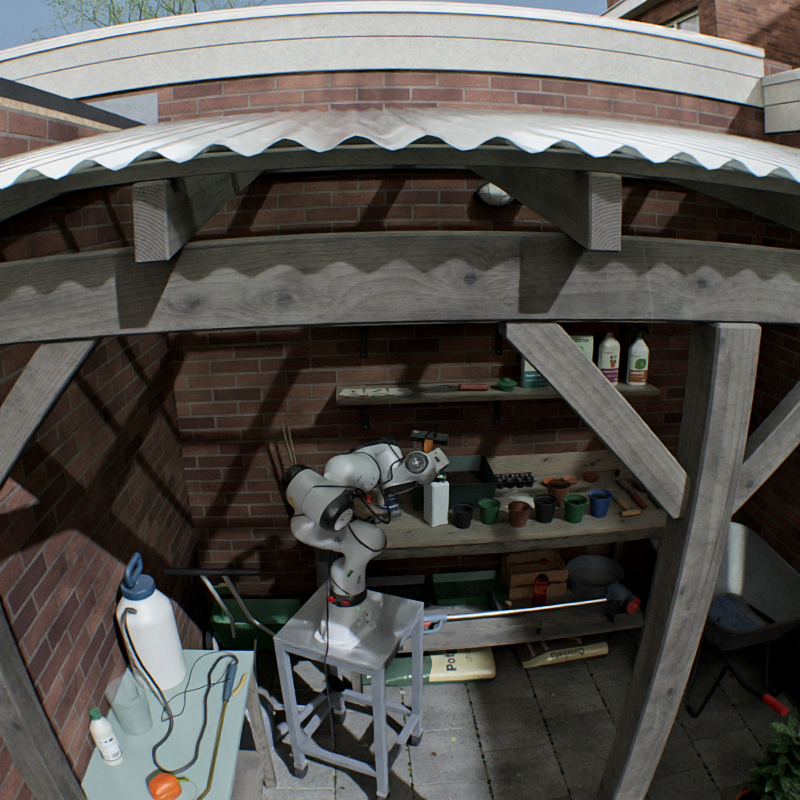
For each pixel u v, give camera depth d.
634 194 2.558
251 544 2.955
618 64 2.357
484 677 2.704
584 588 2.840
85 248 1.711
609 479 2.837
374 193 2.505
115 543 1.896
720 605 2.608
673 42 2.326
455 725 2.478
